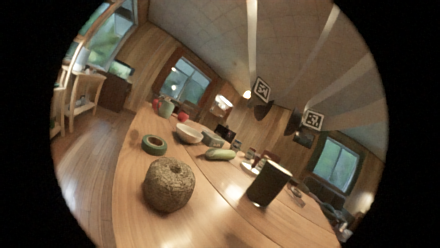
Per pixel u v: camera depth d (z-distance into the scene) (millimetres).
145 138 160
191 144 342
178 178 78
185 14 758
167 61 1703
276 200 198
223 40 1273
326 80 687
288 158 2021
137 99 1664
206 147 403
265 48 1034
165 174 72
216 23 897
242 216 115
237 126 3448
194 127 691
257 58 1362
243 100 3612
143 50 1219
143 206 59
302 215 128
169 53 1677
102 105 884
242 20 701
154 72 1682
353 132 639
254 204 158
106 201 184
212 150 295
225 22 832
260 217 119
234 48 1386
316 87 973
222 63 2110
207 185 168
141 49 1172
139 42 1037
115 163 503
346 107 596
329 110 1060
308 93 1255
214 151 297
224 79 3035
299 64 885
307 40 453
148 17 704
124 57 984
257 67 1616
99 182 232
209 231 70
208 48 1681
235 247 51
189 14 759
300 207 174
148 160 136
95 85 583
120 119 1137
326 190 859
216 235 66
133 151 125
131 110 1643
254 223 101
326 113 1201
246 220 107
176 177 77
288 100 1998
